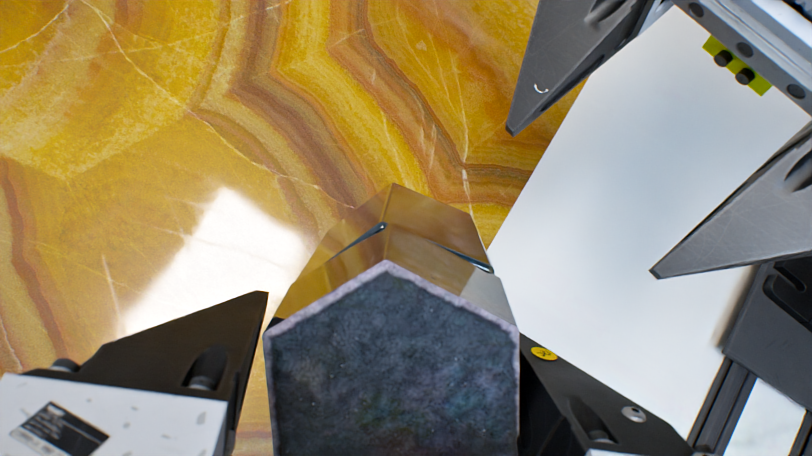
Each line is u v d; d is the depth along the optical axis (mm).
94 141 424
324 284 172
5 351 393
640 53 512
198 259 423
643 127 501
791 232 162
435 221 234
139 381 119
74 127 423
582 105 494
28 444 100
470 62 482
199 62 445
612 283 473
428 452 170
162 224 422
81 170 419
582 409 150
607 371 461
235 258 427
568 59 183
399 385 166
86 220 414
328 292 161
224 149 438
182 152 433
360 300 161
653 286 479
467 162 468
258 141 443
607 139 493
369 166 454
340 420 169
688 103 512
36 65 426
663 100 508
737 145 513
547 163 481
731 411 453
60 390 110
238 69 450
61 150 419
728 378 459
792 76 174
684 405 467
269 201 438
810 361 462
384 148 459
